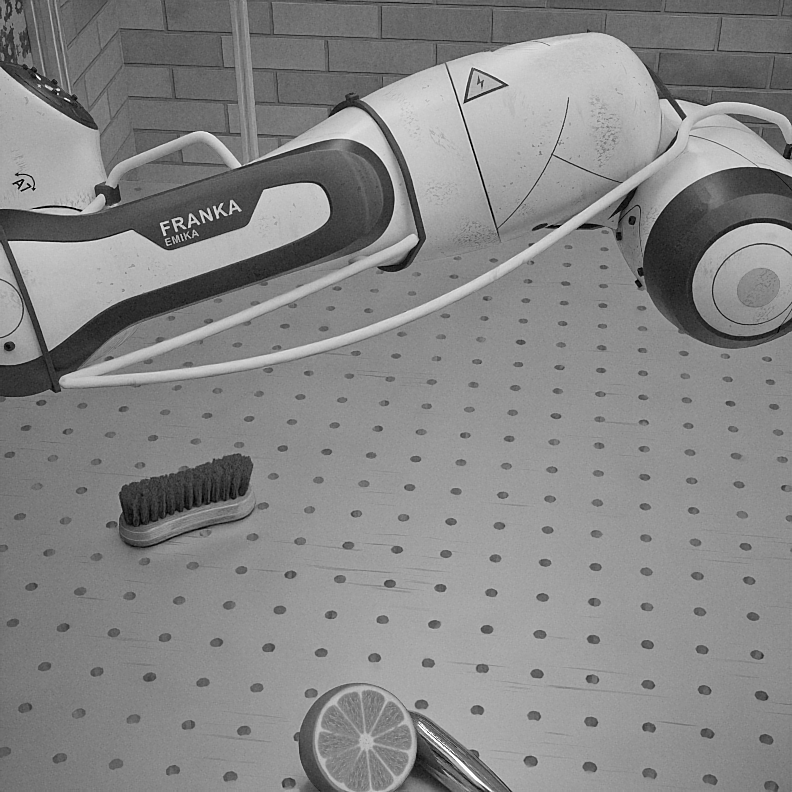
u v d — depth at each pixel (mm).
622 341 1695
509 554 1374
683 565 1358
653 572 1350
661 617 1298
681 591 1327
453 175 730
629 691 1222
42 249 684
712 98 2694
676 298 729
